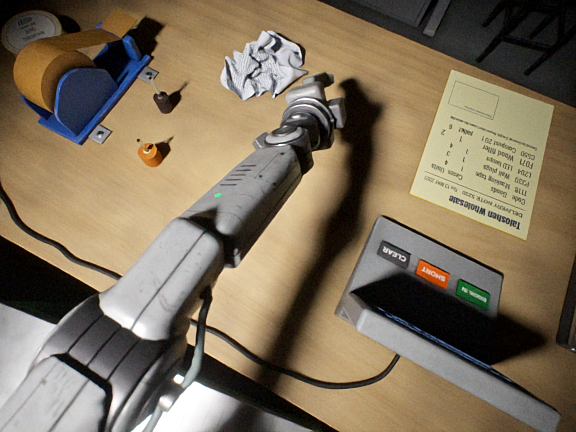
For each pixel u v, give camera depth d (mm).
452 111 633
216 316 504
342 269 533
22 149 576
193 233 205
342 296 506
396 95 643
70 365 162
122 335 173
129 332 176
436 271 509
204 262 199
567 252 557
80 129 574
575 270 531
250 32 676
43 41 500
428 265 512
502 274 541
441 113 630
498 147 612
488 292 508
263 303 512
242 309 508
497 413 479
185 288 190
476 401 482
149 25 671
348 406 473
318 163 591
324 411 470
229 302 511
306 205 565
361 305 376
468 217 568
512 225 565
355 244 547
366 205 569
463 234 560
